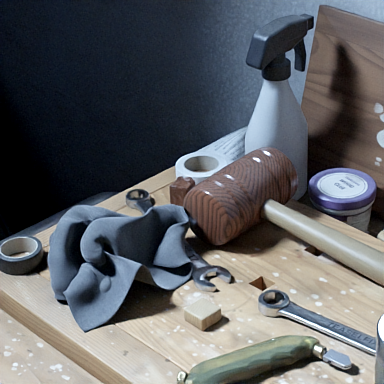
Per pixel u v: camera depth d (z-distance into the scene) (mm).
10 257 1142
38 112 1933
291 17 1244
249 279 1120
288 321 1056
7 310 1133
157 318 1071
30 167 2034
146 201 1249
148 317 1073
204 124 1584
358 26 1269
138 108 1693
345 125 1305
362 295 1087
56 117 1893
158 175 1316
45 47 1830
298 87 1404
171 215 1160
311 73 1331
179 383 974
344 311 1066
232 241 1183
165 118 1652
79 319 1069
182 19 1529
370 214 1256
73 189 1944
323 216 1218
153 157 1717
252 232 1197
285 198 1203
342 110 1305
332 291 1095
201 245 1179
